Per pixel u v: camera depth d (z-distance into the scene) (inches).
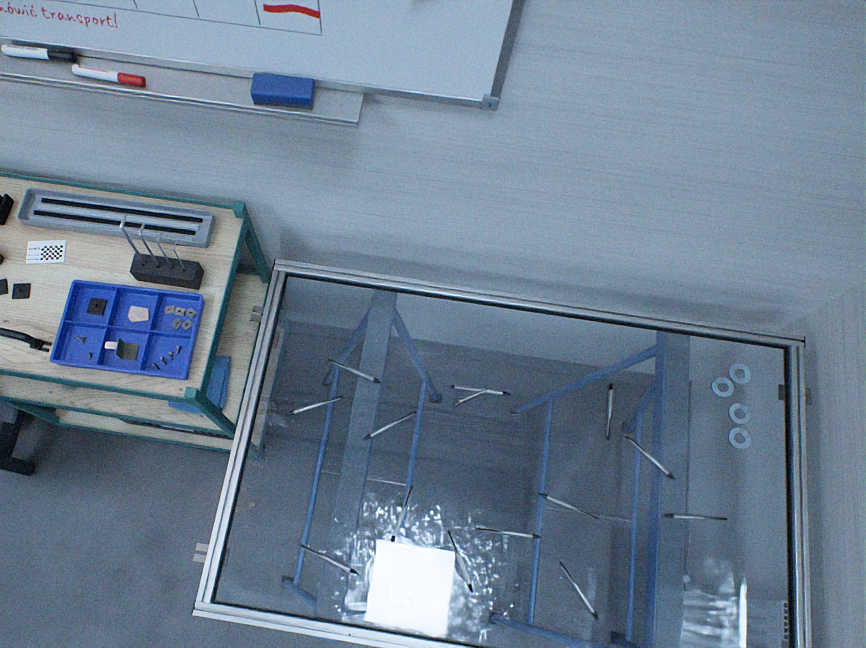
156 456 80.89
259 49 37.38
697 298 58.98
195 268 49.70
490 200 49.14
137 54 39.29
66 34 38.72
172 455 80.93
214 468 80.46
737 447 49.88
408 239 57.02
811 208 43.90
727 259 51.80
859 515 48.04
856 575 47.38
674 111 37.39
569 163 43.42
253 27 35.85
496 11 32.31
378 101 40.58
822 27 30.73
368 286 53.87
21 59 40.14
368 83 38.62
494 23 33.02
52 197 53.36
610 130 39.75
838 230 45.78
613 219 48.95
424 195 49.92
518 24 32.70
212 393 61.30
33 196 53.37
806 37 31.38
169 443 81.37
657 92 36.22
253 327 63.80
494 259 58.02
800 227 46.16
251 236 55.80
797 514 48.06
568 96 37.59
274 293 53.59
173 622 75.26
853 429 50.12
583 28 32.93
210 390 61.46
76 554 77.46
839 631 48.19
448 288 53.47
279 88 38.09
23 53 39.66
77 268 51.66
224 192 54.31
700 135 38.92
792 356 51.66
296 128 44.50
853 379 51.01
